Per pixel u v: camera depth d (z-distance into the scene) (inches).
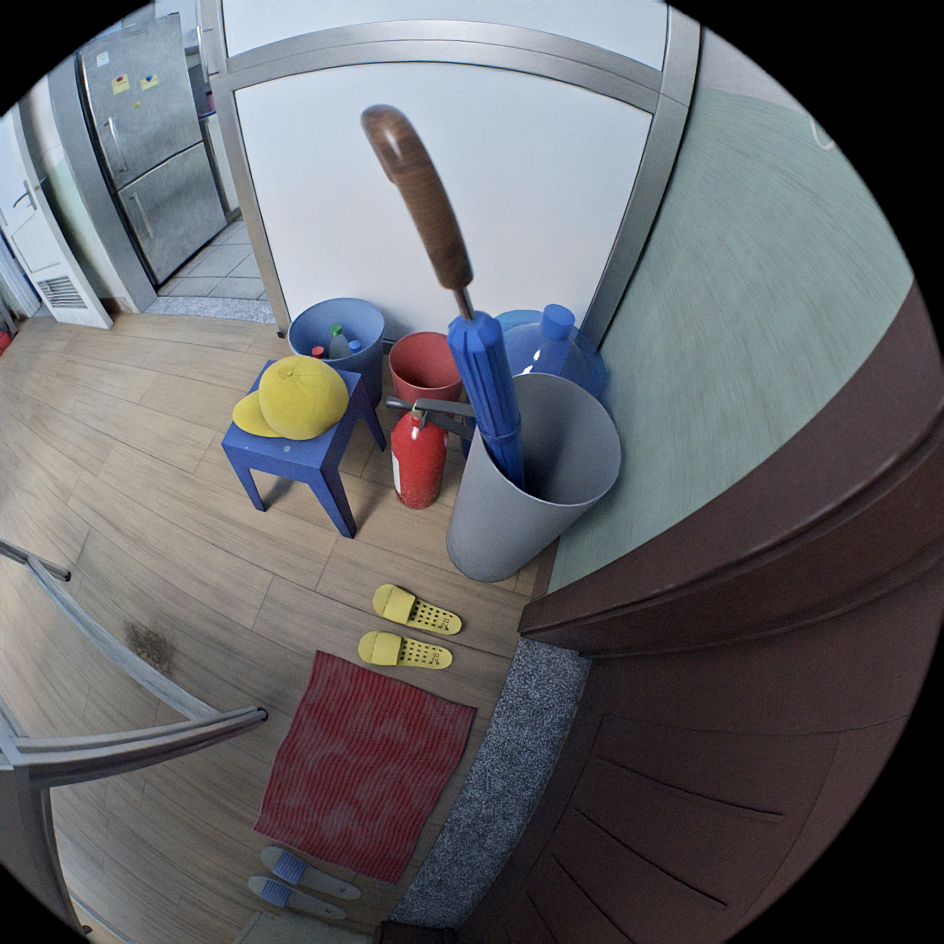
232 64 11.01
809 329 4.94
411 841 23.13
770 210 5.12
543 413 22.77
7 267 42.03
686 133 9.62
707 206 10.21
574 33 5.85
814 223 2.89
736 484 8.54
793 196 3.30
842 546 4.15
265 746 27.33
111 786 22.32
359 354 31.18
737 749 8.44
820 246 3.12
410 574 34.21
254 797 24.83
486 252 27.59
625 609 14.88
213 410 41.97
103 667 28.92
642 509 16.44
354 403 28.66
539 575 32.72
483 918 15.54
